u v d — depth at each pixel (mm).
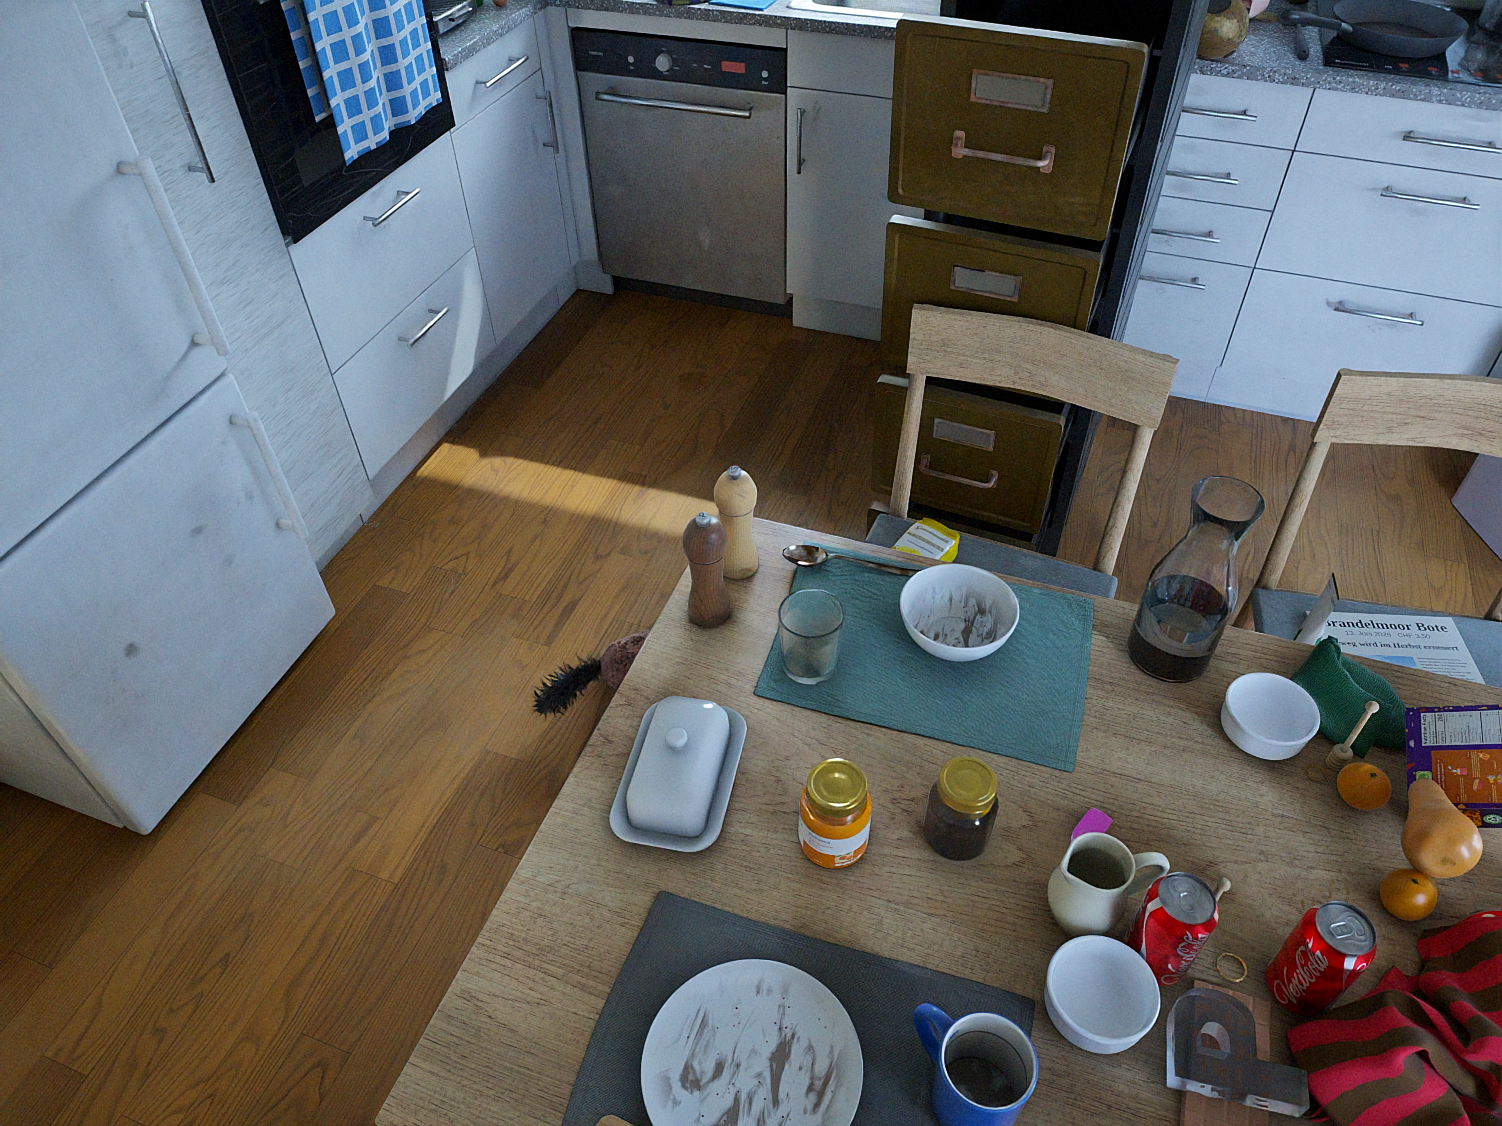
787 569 1382
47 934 1825
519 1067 938
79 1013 1724
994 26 1364
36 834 1969
